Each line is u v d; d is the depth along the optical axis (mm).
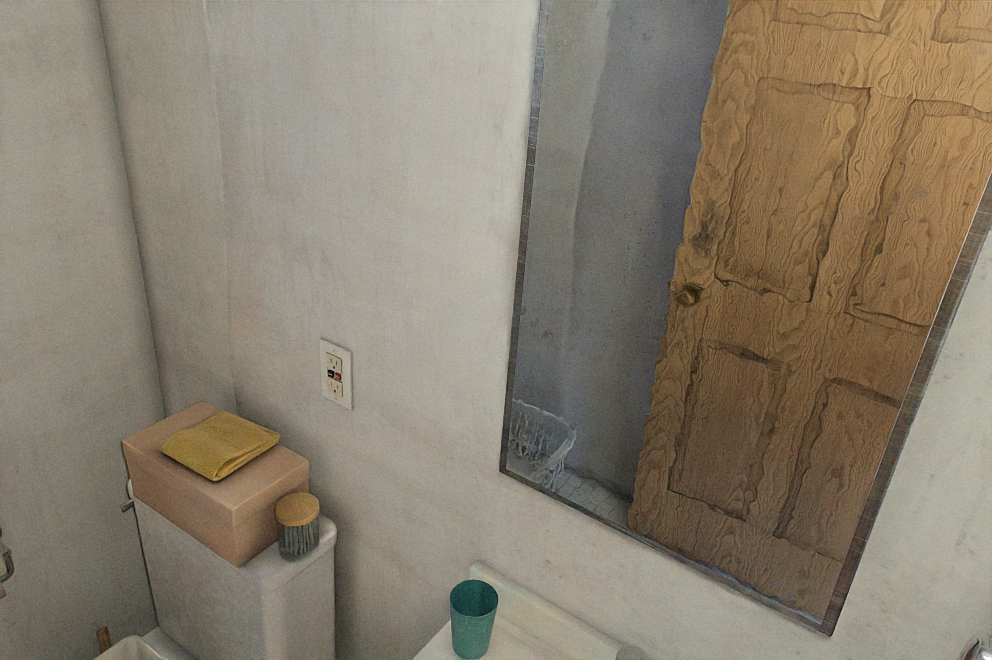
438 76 975
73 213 1409
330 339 1289
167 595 1573
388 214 1110
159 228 1469
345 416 1340
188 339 1552
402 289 1148
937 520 809
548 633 1200
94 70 1361
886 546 851
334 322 1267
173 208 1419
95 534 1675
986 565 797
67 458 1560
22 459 1482
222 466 1320
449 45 949
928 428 781
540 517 1148
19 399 1439
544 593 1202
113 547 1726
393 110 1037
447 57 957
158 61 1291
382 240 1136
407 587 1413
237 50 1172
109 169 1438
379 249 1146
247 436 1386
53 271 1413
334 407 1349
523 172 952
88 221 1437
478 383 1125
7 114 1271
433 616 1397
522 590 1220
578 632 1160
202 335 1516
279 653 1402
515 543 1200
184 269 1470
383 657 1546
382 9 989
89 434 1583
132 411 1650
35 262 1382
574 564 1141
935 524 812
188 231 1417
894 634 883
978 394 744
